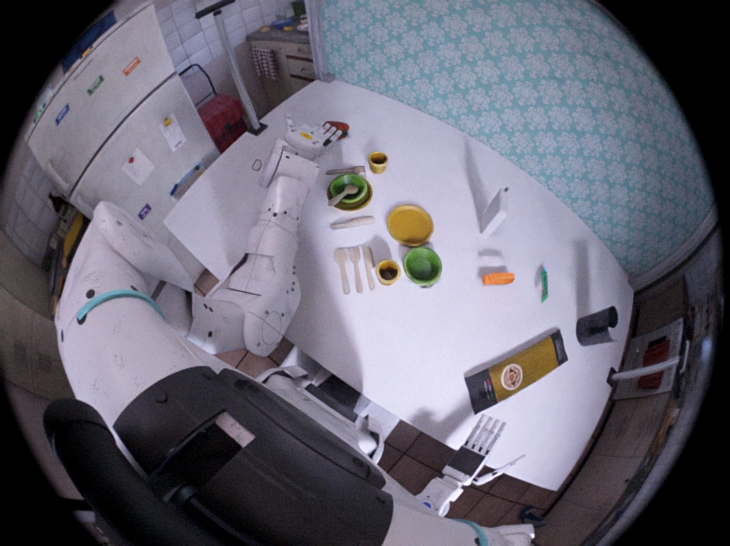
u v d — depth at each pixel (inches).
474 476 17.72
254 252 17.61
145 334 4.19
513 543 3.68
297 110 36.03
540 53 14.60
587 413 22.09
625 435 28.85
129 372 3.29
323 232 29.67
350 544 2.49
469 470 18.15
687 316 18.12
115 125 19.56
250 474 3.03
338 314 27.11
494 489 44.99
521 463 21.36
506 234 29.31
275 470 3.32
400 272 26.10
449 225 29.68
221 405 3.94
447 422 23.68
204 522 2.11
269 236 17.58
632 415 31.09
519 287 27.43
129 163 26.53
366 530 2.82
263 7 37.92
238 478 2.87
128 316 4.17
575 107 17.38
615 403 43.68
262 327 15.25
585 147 20.71
